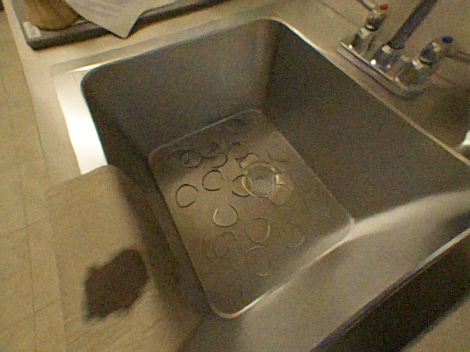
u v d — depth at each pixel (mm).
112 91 389
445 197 298
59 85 324
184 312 218
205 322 315
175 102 483
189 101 502
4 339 915
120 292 193
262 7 441
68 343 182
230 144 575
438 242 236
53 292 985
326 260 406
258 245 455
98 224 224
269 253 448
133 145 479
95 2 415
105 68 356
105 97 381
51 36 365
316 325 212
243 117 627
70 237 219
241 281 422
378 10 310
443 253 217
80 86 326
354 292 230
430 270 209
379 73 327
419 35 345
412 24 287
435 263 213
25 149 1347
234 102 587
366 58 339
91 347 178
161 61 393
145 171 472
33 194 1207
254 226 475
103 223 224
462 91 330
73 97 313
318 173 526
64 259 210
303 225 477
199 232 467
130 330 182
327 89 396
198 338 254
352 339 183
